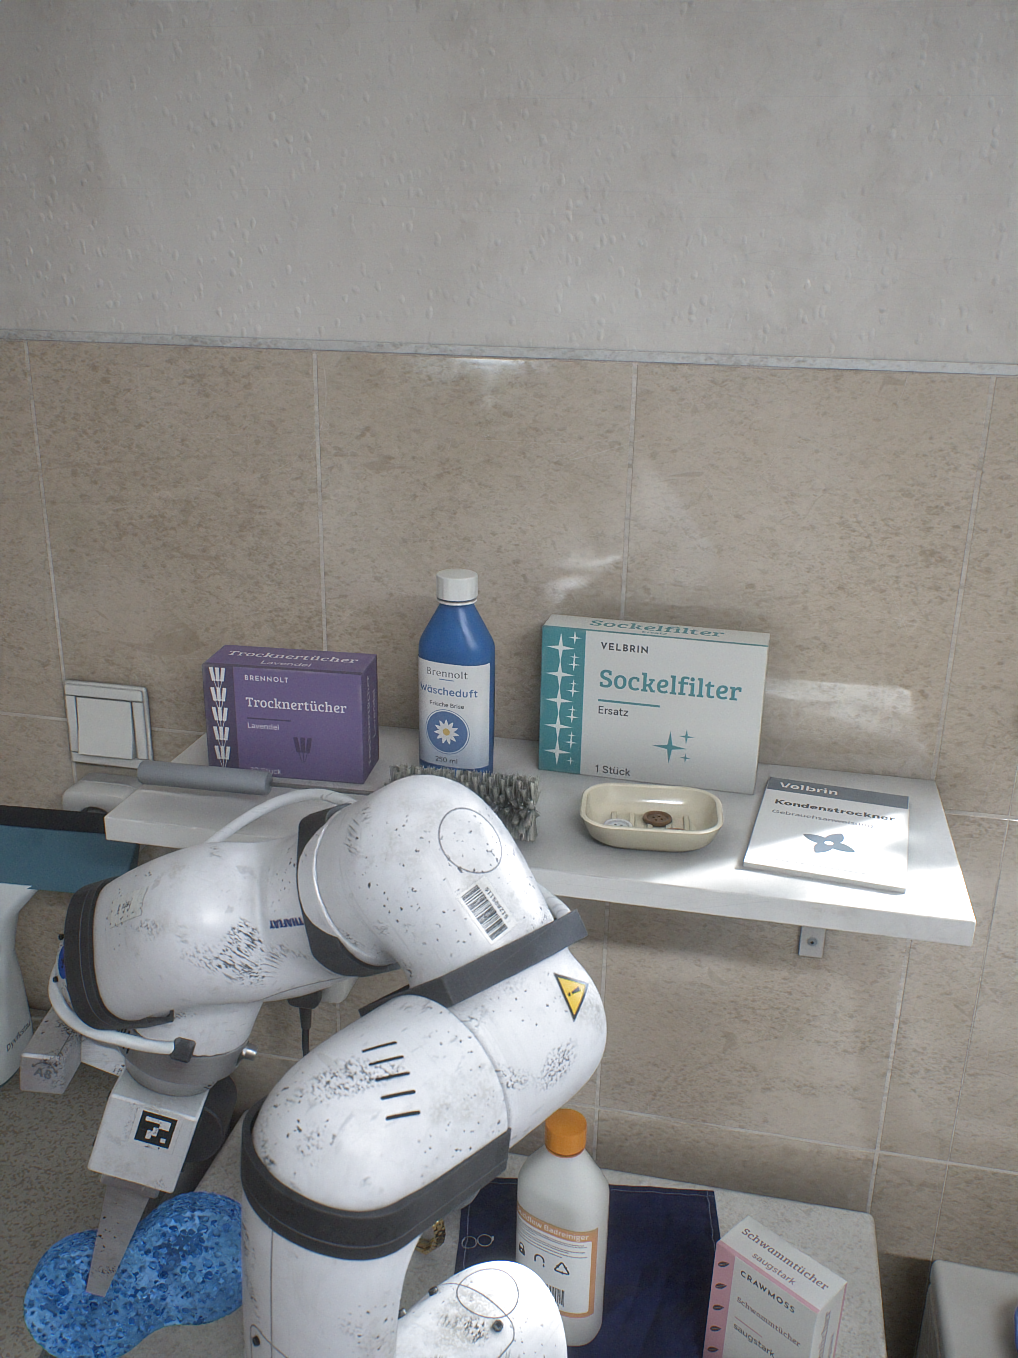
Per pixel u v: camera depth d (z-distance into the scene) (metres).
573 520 0.948
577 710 0.935
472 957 0.517
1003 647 0.910
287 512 0.998
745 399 0.891
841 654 0.938
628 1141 1.133
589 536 0.950
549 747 0.951
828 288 0.854
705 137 0.839
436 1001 0.504
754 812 0.894
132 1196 0.733
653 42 0.827
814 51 0.808
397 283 0.917
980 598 0.902
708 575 0.940
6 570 1.073
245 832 0.849
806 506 0.907
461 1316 0.595
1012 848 0.960
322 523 0.995
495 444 0.942
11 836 1.069
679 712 0.915
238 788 0.867
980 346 0.845
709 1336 0.904
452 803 0.541
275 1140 0.457
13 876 1.050
